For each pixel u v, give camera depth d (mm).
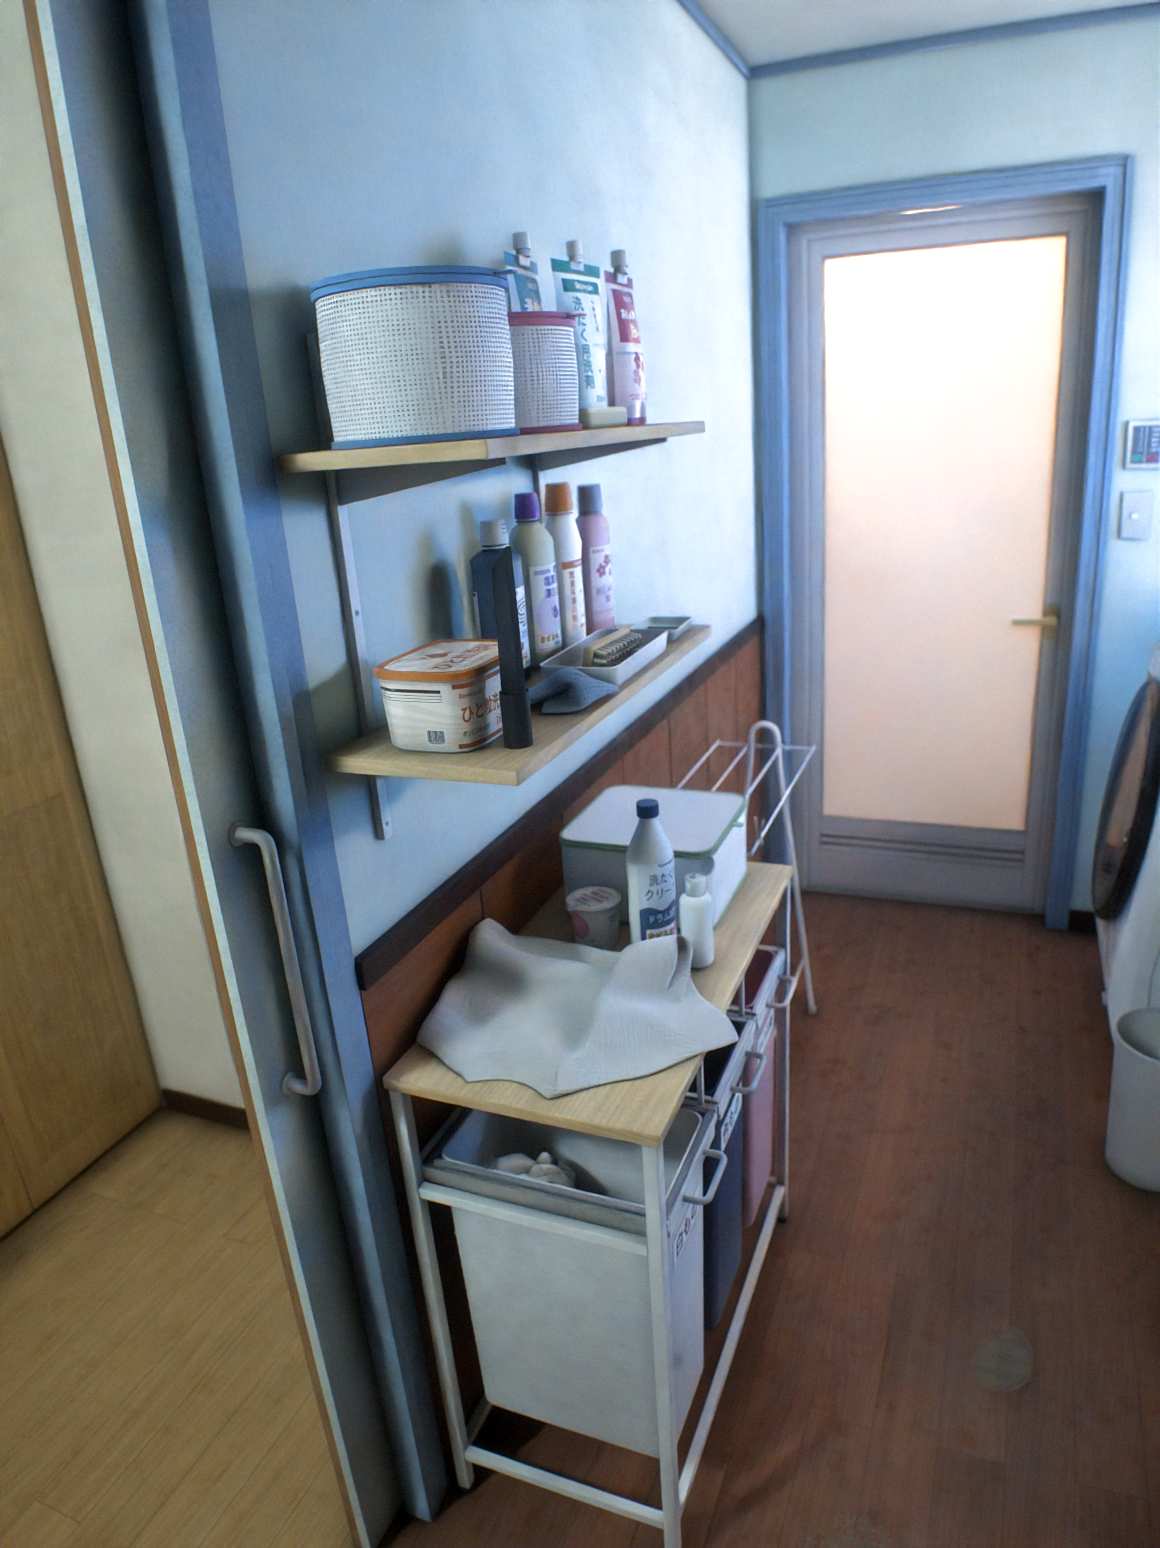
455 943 1526
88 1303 2024
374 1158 1352
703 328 2506
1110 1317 1831
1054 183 2545
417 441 1022
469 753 1158
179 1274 2090
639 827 1525
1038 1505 1514
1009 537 2986
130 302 947
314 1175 1321
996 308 2795
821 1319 1887
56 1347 1921
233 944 1150
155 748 2207
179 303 979
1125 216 2510
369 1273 1389
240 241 1000
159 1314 1991
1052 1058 2587
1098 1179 2169
